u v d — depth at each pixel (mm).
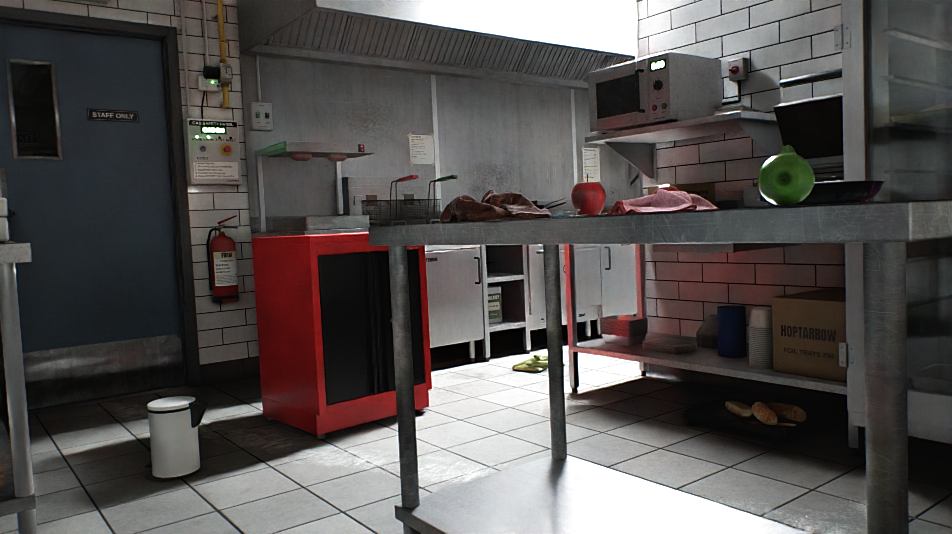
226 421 3481
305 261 3050
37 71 7289
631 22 4960
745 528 1544
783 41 3343
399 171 5137
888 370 836
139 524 2274
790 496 2261
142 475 2743
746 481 2402
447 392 3873
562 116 6091
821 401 3316
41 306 3896
